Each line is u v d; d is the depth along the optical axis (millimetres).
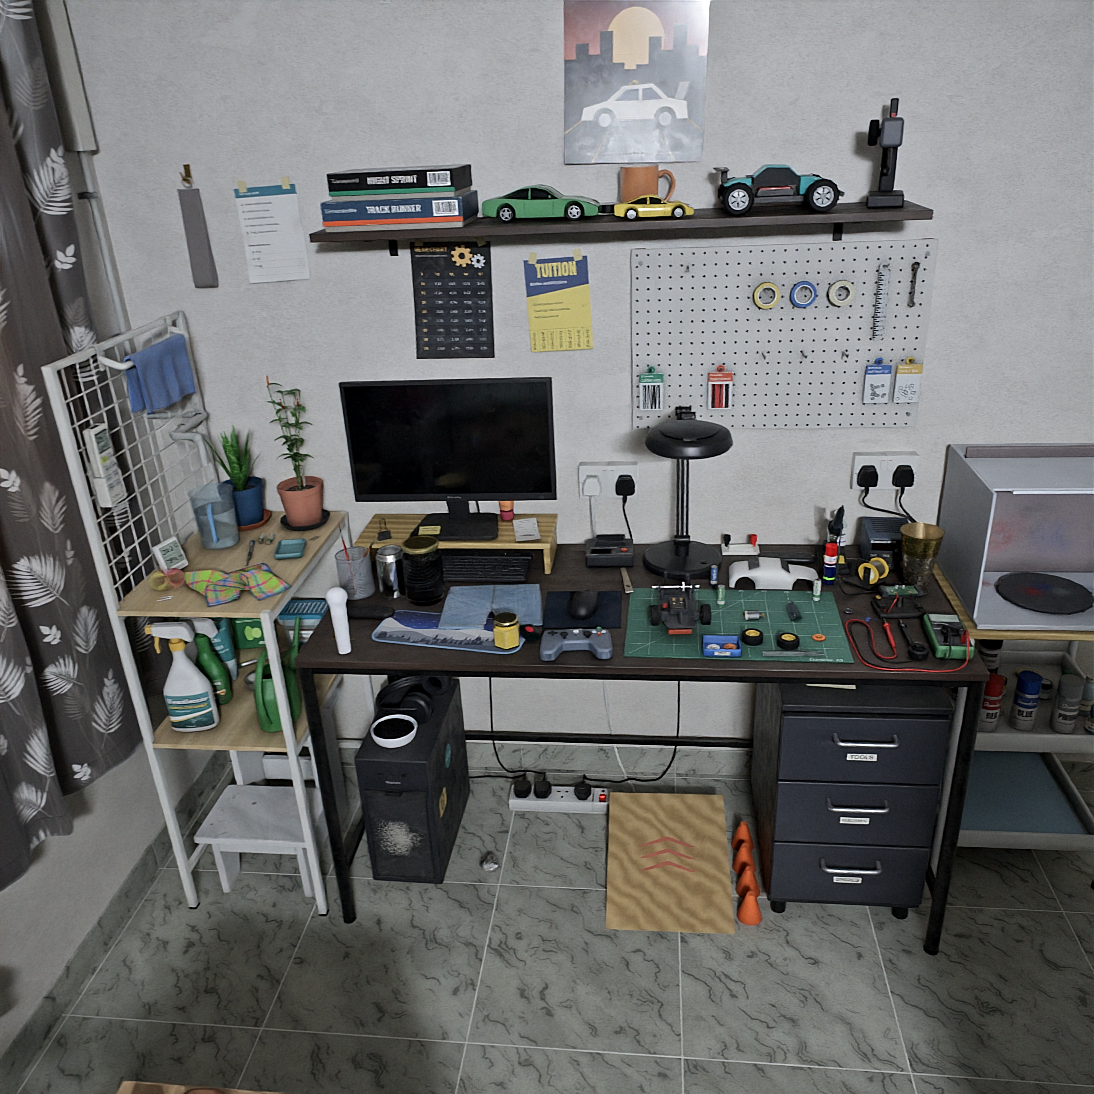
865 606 2047
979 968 2064
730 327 2154
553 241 2139
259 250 2217
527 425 2192
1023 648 2435
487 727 2734
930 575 2063
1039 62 1887
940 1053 1885
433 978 2110
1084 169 1958
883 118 1960
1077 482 1949
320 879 2248
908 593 1984
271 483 2479
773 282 2102
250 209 2184
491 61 1998
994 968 2062
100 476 1898
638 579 2218
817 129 1983
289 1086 1888
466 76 2016
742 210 1878
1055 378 2142
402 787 2233
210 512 2163
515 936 2207
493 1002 2045
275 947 2211
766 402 2218
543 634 1954
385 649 1979
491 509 2439
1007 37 1876
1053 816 2293
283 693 2021
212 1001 2082
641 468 2345
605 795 2589
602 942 2178
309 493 2294
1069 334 2099
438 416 2203
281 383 2358
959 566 2130
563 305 2194
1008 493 2140
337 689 2474
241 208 2185
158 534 2471
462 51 1996
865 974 2064
